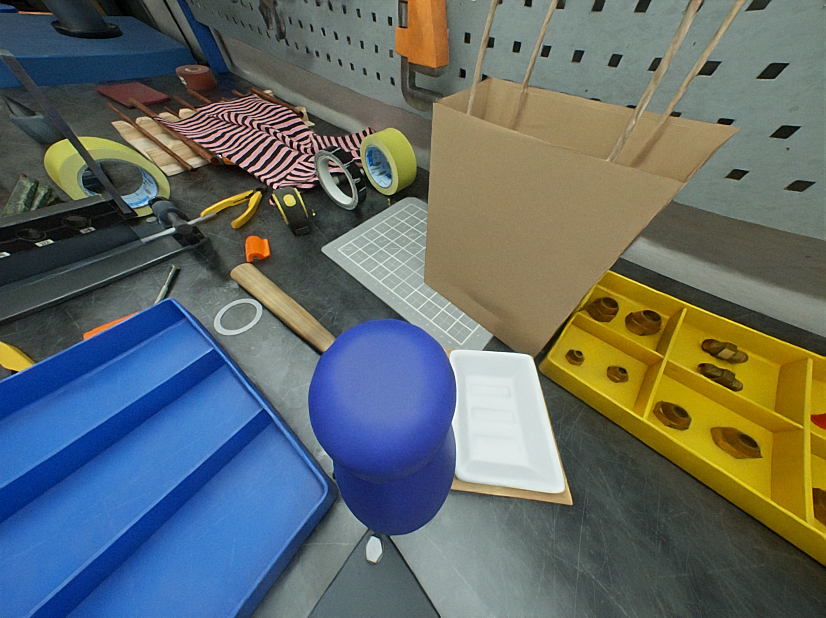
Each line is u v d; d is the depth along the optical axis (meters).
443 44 0.390
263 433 0.298
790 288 0.387
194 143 0.614
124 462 0.289
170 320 0.375
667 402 0.309
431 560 0.245
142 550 0.252
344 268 0.447
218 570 0.242
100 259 0.452
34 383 0.317
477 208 0.269
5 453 0.300
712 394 0.319
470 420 0.287
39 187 0.535
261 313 0.395
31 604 0.242
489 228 0.272
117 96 0.839
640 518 0.265
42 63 0.900
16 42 0.938
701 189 0.338
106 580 0.245
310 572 0.242
